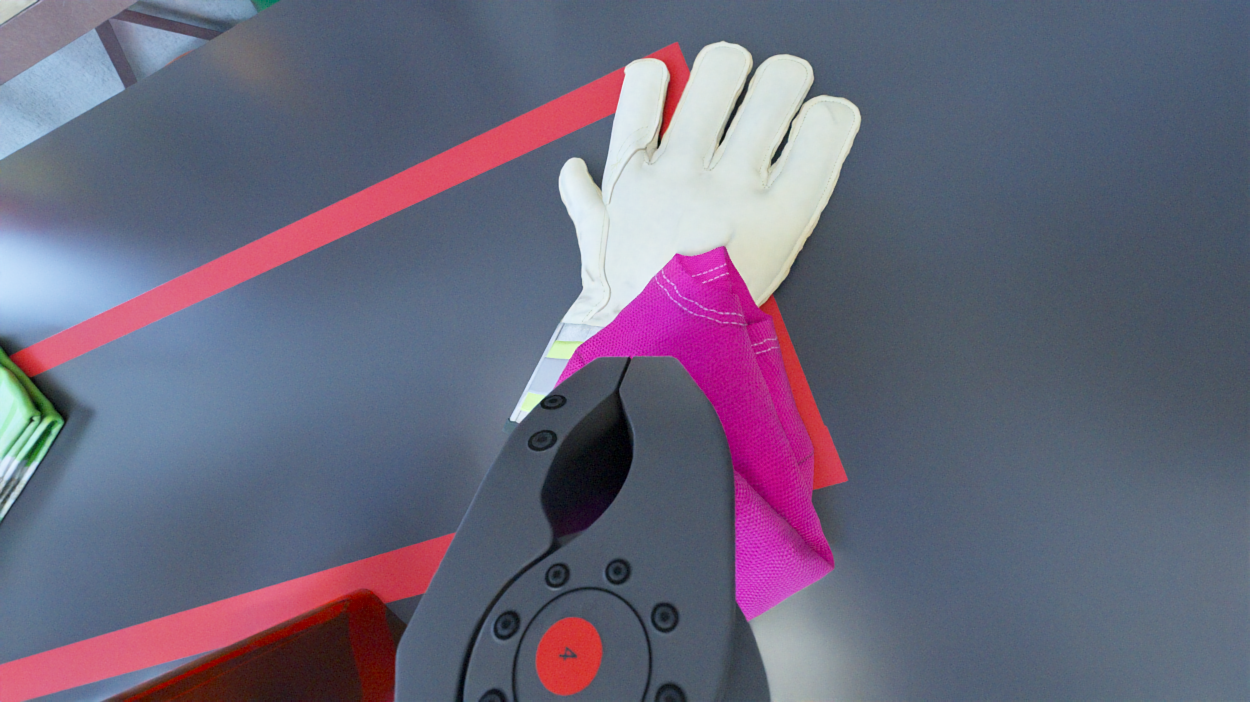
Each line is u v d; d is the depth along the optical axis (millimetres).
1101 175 244
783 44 299
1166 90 243
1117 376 228
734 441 227
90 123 465
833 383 259
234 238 391
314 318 356
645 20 327
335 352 346
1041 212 248
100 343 409
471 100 353
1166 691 206
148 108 446
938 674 226
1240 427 214
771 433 229
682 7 321
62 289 434
